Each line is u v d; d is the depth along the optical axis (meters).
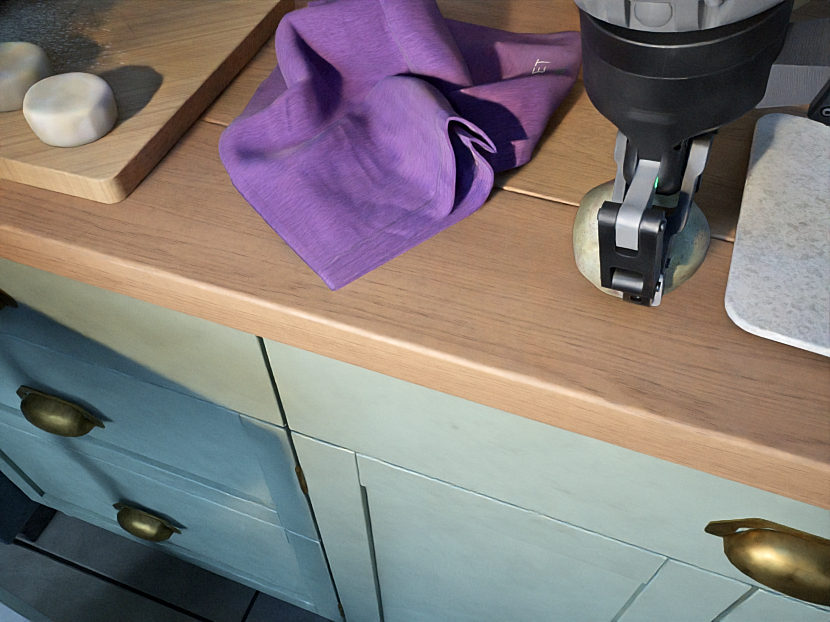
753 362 0.377
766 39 0.231
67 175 0.452
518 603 0.711
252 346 0.479
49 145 0.470
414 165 0.469
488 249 0.434
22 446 0.954
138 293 0.451
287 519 0.745
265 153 0.485
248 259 0.430
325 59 0.517
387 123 0.499
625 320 0.396
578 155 0.494
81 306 0.529
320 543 0.773
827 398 0.361
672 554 0.489
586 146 0.501
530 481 0.482
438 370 0.393
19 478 1.075
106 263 0.437
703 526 0.445
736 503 0.411
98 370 0.616
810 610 0.479
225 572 1.056
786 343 0.368
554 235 0.442
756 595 0.491
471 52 0.565
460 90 0.474
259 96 0.538
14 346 0.646
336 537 0.732
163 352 0.538
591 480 0.451
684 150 0.283
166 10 0.592
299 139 0.496
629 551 0.510
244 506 0.766
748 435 0.348
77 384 0.688
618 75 0.251
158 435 0.717
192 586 1.185
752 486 0.369
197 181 0.478
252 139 0.488
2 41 0.560
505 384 0.379
